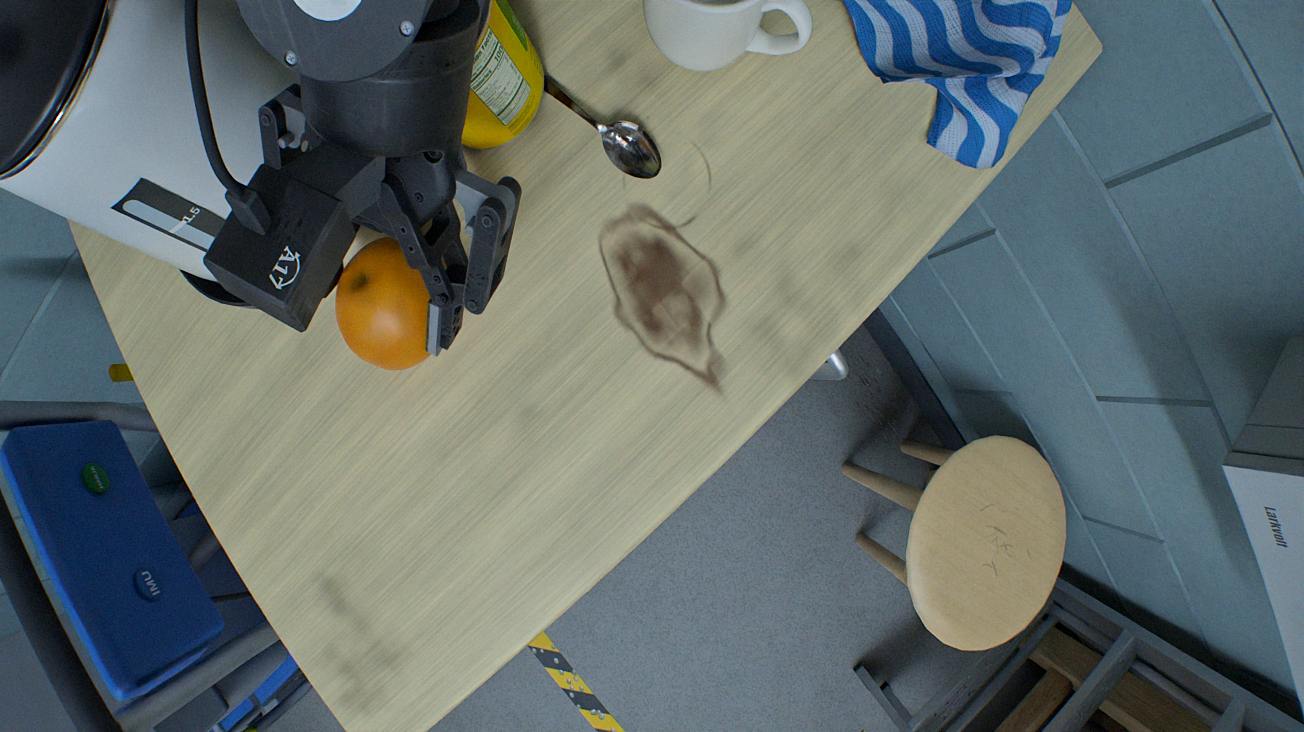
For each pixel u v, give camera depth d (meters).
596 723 1.244
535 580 0.366
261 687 0.884
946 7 0.372
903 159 0.374
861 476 1.136
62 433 0.393
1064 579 1.047
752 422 0.369
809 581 1.254
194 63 0.145
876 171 0.374
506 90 0.319
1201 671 0.621
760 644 1.250
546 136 0.375
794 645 1.250
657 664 1.250
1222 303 0.400
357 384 0.371
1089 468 0.760
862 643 1.249
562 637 1.252
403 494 0.368
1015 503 0.813
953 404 1.098
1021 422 0.885
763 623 1.252
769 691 1.246
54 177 0.179
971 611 0.808
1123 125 0.411
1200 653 0.678
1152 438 0.588
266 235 0.191
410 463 0.369
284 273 0.188
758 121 0.375
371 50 0.147
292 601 0.366
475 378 0.370
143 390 0.371
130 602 0.373
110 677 0.334
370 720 0.363
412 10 0.141
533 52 0.346
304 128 0.254
